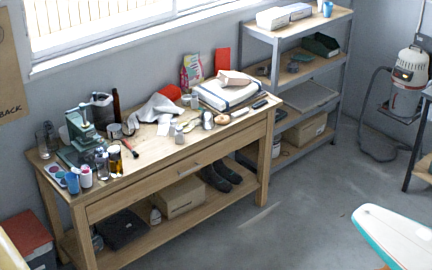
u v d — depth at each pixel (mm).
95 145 2614
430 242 2240
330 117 4729
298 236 3461
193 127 2962
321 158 4201
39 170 2635
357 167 4097
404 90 4145
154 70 3140
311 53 3896
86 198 2477
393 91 4251
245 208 3700
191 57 3208
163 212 3312
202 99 3150
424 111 3420
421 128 3491
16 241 2680
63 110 2822
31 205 2956
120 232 3112
